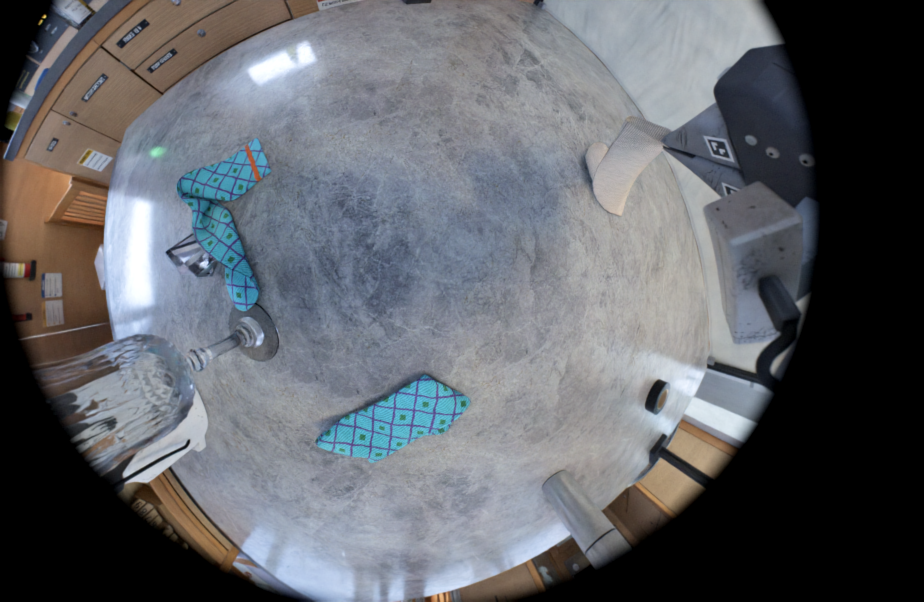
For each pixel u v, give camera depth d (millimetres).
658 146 100
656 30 139
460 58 228
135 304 117
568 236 176
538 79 233
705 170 51
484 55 235
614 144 132
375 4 267
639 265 171
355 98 200
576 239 175
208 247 132
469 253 167
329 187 174
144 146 175
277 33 239
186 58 307
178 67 310
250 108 194
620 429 104
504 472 101
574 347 146
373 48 225
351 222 168
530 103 216
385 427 110
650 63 187
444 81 213
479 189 181
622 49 230
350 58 218
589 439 106
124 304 112
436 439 118
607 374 134
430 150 188
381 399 130
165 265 139
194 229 129
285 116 192
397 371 139
